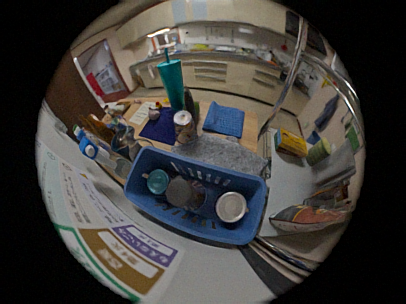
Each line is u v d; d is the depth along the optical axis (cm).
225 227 17.1
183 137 29.3
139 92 227.3
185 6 44.6
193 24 96.7
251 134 33.4
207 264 7.0
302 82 91.0
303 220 9.1
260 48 107.4
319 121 71.6
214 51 113.4
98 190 12.6
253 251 9.8
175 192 10.8
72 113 22.8
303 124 123.5
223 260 8.2
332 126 48.7
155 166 25.0
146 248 6.7
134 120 41.8
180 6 44.0
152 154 21.7
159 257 6.1
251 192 18.3
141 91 228.1
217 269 6.0
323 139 18.4
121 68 160.5
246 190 20.6
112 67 178.9
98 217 6.1
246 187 20.0
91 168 20.4
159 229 13.5
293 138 27.4
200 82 173.8
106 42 65.3
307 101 103.7
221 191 25.6
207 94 185.9
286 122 144.2
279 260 5.7
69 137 22.2
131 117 43.2
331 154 15.5
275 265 5.7
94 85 222.9
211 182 25.5
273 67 95.8
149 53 159.2
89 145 10.2
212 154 29.6
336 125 40.1
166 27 88.4
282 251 7.0
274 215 20.5
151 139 35.3
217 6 41.1
